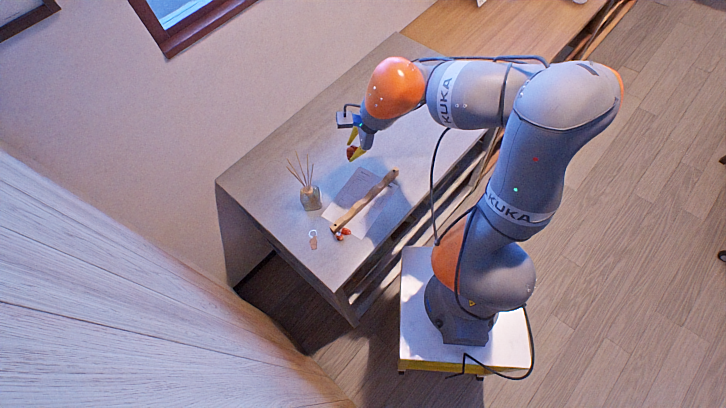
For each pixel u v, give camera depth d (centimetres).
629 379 162.2
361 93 148.7
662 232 193.3
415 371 170.8
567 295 181.8
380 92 81.9
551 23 162.7
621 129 227.3
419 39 164.8
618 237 194.0
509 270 77.2
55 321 31.3
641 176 210.3
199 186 131.0
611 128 228.2
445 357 109.7
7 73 73.2
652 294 178.7
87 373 29.2
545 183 59.8
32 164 82.1
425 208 163.0
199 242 149.3
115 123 95.3
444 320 110.6
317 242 118.2
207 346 59.7
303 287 194.8
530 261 80.6
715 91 235.6
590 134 54.3
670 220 196.1
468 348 110.4
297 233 120.3
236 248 172.5
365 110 90.8
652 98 236.9
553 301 180.9
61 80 80.8
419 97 84.2
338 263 114.1
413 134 136.3
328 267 113.7
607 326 173.4
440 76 70.2
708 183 204.9
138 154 105.5
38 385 24.1
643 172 211.5
